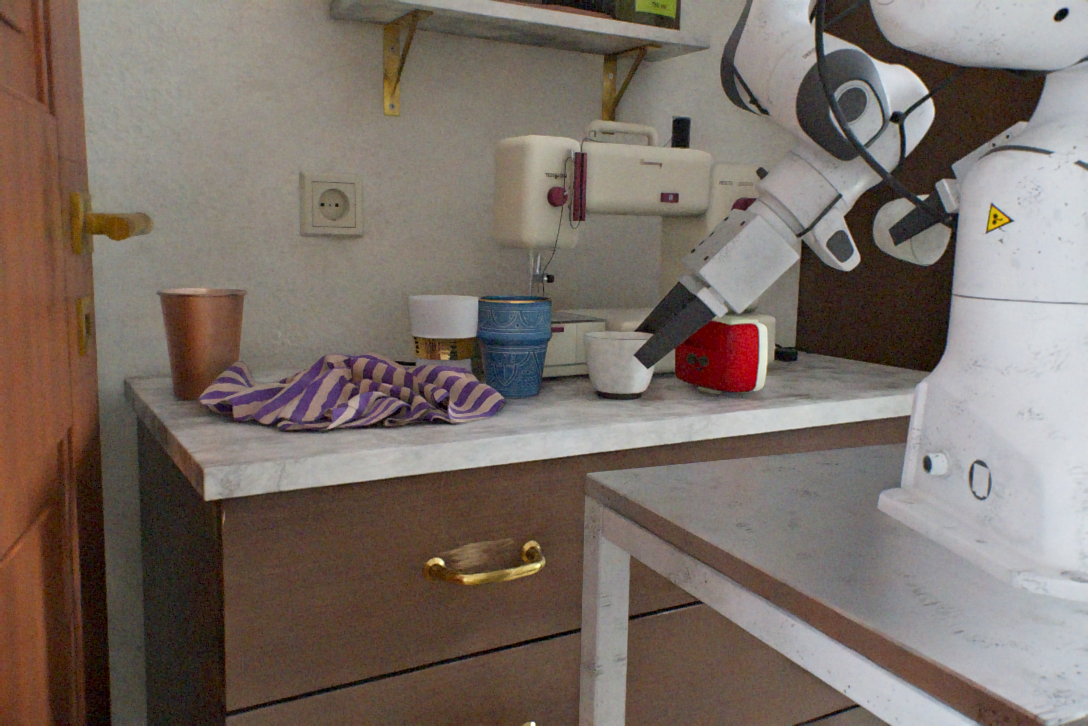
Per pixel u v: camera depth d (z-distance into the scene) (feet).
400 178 4.024
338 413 2.661
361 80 3.883
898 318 4.729
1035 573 1.559
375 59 3.902
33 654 2.119
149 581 3.478
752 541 1.770
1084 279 1.746
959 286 1.931
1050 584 1.536
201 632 2.585
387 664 2.592
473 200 4.213
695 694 3.205
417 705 2.657
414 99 4.010
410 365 3.922
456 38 4.071
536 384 3.282
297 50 3.738
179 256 3.615
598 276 4.610
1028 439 1.666
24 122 2.061
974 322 1.876
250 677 2.398
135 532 3.667
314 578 2.450
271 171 3.747
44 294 2.196
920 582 1.581
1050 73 1.974
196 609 2.636
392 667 2.601
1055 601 1.515
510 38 4.095
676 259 4.143
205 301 3.020
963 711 1.248
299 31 3.732
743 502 2.027
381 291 4.048
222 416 2.845
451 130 4.115
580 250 4.537
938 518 1.842
